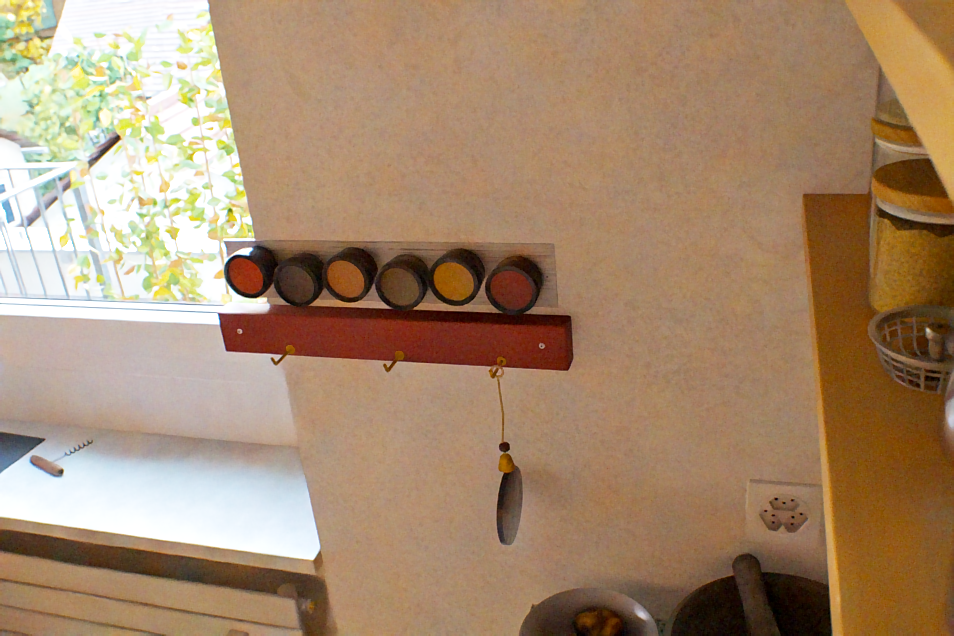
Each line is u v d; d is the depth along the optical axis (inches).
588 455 45.35
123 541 56.94
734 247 38.66
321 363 47.55
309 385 48.42
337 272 43.23
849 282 28.82
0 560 69.33
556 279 41.61
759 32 34.69
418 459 48.51
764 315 39.59
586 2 36.02
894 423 21.53
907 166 26.36
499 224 41.28
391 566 52.53
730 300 39.73
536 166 39.59
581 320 42.21
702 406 42.37
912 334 24.40
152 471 62.78
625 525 46.58
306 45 40.14
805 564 44.54
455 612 52.70
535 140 39.09
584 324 42.26
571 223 40.28
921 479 19.51
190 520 57.25
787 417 41.38
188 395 64.68
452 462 47.95
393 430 48.13
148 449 65.46
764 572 44.26
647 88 36.81
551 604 47.11
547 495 47.14
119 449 65.83
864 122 35.00
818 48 34.33
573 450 45.47
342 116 41.14
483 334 42.54
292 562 53.31
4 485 62.82
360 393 47.68
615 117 37.69
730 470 43.43
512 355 42.59
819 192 36.65
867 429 21.42
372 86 40.11
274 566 53.91
